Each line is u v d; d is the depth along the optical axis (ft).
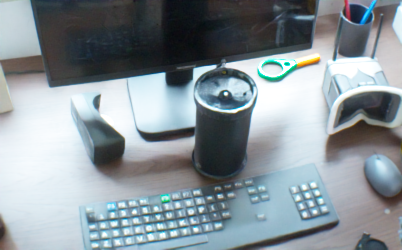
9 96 3.428
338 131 3.311
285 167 3.097
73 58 3.097
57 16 2.919
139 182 3.022
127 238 2.645
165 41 3.170
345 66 3.441
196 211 2.806
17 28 3.803
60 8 2.896
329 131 3.220
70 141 3.267
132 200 2.853
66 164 3.117
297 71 3.783
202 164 2.993
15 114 3.437
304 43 3.424
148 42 3.148
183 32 3.162
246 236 2.663
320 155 3.159
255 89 2.755
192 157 3.114
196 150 2.995
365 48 3.914
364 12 3.890
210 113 2.657
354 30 3.730
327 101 3.480
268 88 3.652
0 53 3.906
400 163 3.058
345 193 2.910
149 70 3.268
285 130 3.339
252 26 3.250
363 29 3.715
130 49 3.148
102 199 2.916
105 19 2.998
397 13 4.057
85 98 3.354
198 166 3.025
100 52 3.114
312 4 3.260
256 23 3.244
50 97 3.577
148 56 3.205
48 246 2.634
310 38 3.412
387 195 2.836
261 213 2.771
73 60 3.105
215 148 2.836
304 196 2.851
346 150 3.179
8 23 3.759
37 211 2.823
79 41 3.041
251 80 2.810
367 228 2.692
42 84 3.677
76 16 2.946
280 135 3.306
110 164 3.128
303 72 3.773
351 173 3.028
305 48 3.454
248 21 3.222
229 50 3.315
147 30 3.100
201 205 2.839
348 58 3.526
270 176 2.994
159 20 3.079
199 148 2.936
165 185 3.006
